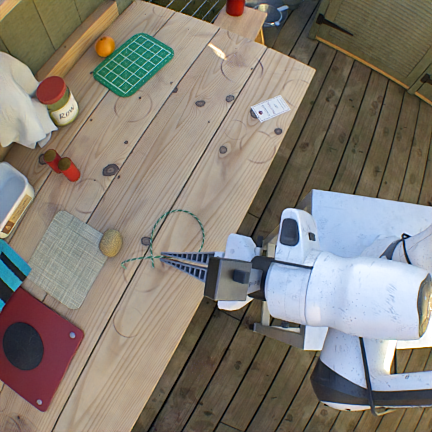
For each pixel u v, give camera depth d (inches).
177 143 27.10
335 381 13.28
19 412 19.88
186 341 54.03
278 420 50.55
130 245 24.48
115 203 25.34
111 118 27.48
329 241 30.46
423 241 21.08
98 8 29.00
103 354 22.02
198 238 24.94
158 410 50.13
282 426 50.23
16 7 19.79
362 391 12.29
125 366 21.89
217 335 54.60
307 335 27.85
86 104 27.78
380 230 31.06
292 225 14.47
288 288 13.60
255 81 29.38
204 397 51.30
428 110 71.66
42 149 26.32
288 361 53.84
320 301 12.87
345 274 12.65
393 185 64.76
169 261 19.45
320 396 13.88
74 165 24.48
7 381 20.29
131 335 22.59
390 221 31.40
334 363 13.91
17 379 20.46
